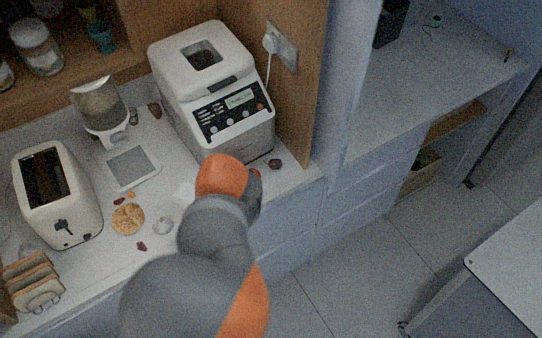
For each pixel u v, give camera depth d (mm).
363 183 1773
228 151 1339
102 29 1030
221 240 778
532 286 1293
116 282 1263
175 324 627
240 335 649
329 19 1025
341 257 2264
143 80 1544
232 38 1340
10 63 1024
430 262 2251
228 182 981
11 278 1195
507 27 1762
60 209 1181
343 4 953
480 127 2088
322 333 2060
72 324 1301
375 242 2310
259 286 713
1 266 1276
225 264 722
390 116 1600
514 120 1989
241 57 1295
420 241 2314
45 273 1199
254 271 738
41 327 1209
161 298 627
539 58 1705
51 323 1223
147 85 1570
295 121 1348
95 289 1252
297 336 2053
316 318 2097
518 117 1963
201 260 690
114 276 1272
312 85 1142
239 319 646
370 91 1668
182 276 645
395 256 2268
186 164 1485
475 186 2466
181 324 627
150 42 1461
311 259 2151
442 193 2473
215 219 810
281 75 1286
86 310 1286
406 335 2000
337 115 1196
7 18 1050
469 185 2455
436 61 1754
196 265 670
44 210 1175
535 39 1685
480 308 1403
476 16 1863
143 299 631
